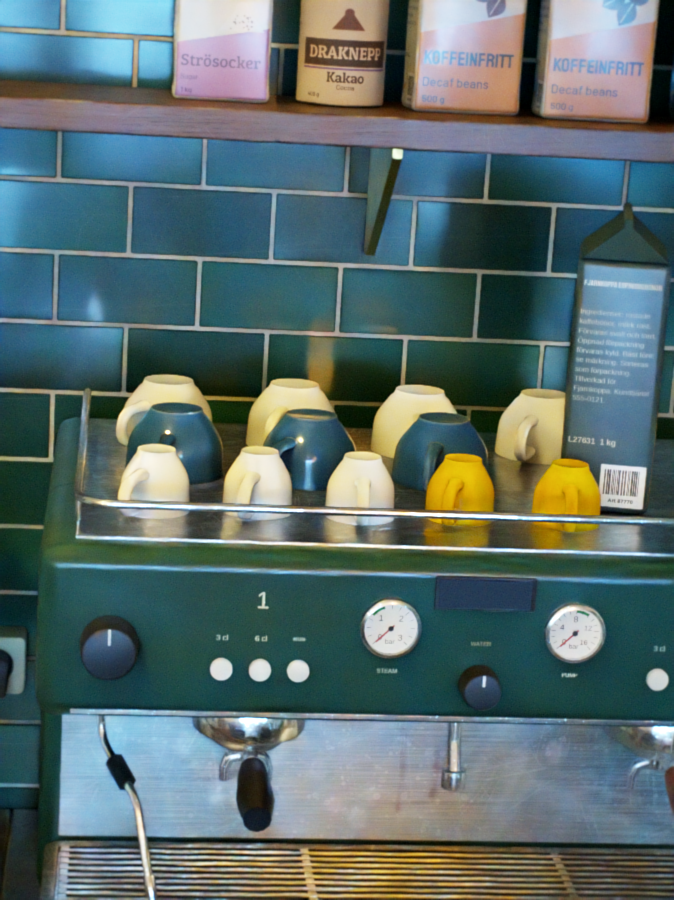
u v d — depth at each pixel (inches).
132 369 85.95
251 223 84.98
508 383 87.72
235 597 66.35
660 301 71.25
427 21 78.40
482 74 79.18
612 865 76.43
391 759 76.24
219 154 84.17
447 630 67.36
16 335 85.13
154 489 68.89
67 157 83.57
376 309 86.40
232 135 75.38
